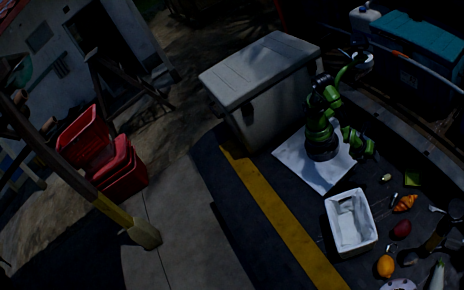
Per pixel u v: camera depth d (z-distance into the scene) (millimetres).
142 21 3330
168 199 2533
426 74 1030
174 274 1948
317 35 1737
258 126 1335
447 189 853
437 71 938
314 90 848
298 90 1317
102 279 2138
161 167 2889
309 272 925
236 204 1312
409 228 805
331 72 1666
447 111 1028
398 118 1214
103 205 1742
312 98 989
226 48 4288
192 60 4502
